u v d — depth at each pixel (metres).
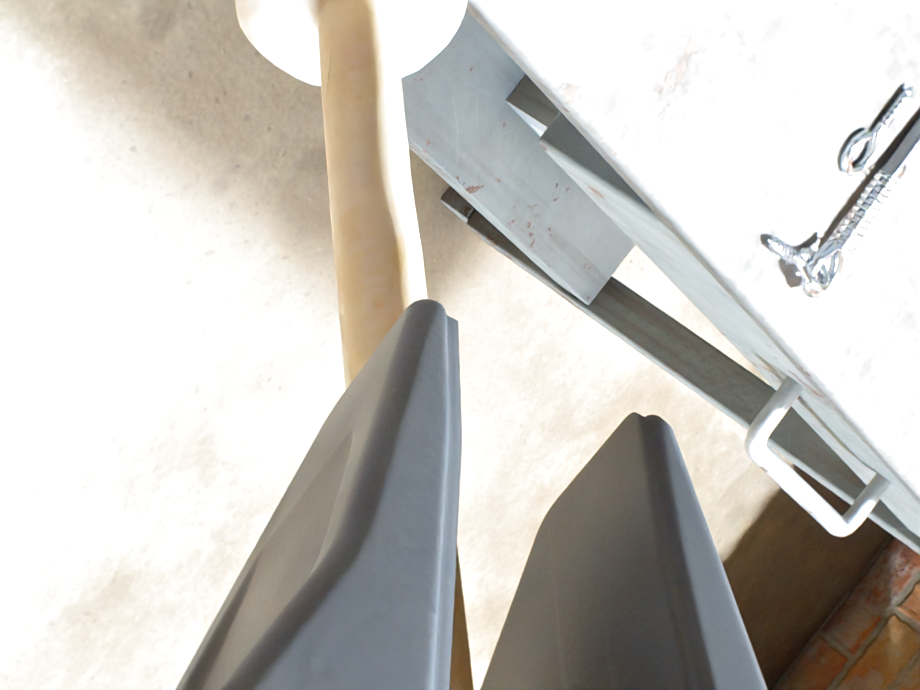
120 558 1.863
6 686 1.845
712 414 2.455
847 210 0.717
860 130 0.696
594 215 1.719
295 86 1.708
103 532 1.829
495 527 2.260
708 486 2.540
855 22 0.660
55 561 1.805
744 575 2.734
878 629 2.944
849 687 2.931
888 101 0.699
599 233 1.737
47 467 1.739
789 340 0.736
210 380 1.823
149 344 1.747
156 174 1.653
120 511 1.830
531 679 0.127
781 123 0.660
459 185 1.581
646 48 0.592
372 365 0.125
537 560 0.135
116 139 1.605
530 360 2.141
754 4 0.617
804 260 0.699
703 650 0.113
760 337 0.840
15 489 1.726
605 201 0.793
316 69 0.175
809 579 2.880
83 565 1.833
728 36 0.616
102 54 1.551
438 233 1.933
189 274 1.737
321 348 1.904
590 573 0.126
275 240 1.787
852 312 0.758
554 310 2.124
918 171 0.738
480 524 2.236
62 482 1.761
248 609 0.120
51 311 1.651
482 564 2.280
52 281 1.635
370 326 0.140
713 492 2.556
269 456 1.933
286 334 1.861
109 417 1.759
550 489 2.296
